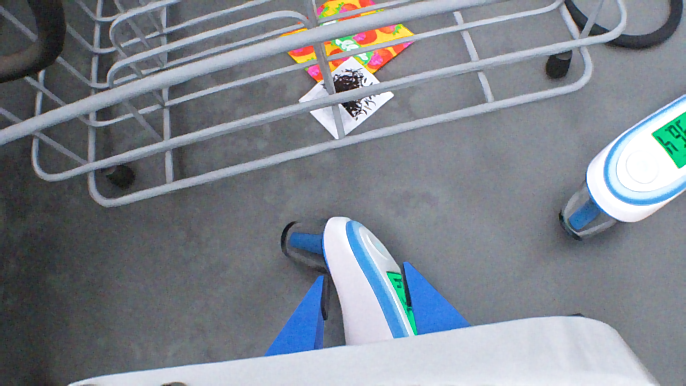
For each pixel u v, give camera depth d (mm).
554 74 301
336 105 295
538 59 311
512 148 293
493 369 58
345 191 298
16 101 363
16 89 367
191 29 357
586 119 293
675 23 300
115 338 287
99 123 310
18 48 384
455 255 277
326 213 295
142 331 286
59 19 133
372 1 343
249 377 64
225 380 65
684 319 247
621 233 268
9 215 327
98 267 304
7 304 304
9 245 319
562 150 289
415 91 314
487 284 270
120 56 359
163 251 301
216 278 291
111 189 321
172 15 365
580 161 285
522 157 291
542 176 285
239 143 319
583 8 320
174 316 287
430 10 184
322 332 219
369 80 319
